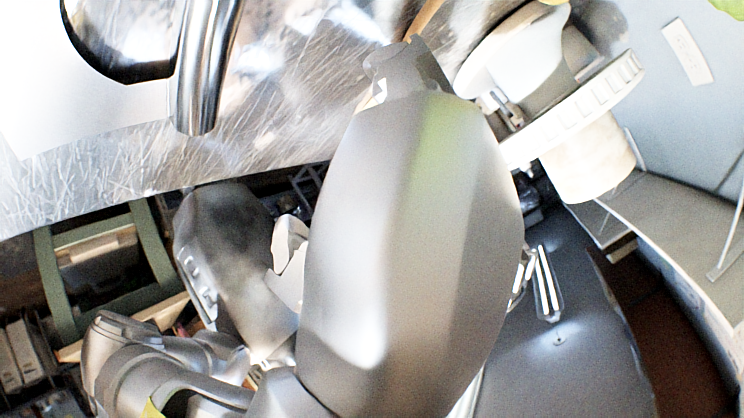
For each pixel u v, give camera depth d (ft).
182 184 0.604
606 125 0.779
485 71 1.025
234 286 1.018
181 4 0.188
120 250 2.619
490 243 0.183
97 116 0.237
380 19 0.502
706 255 0.515
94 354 0.271
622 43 1.021
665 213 1.066
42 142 0.171
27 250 2.104
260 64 0.434
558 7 0.685
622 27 0.902
